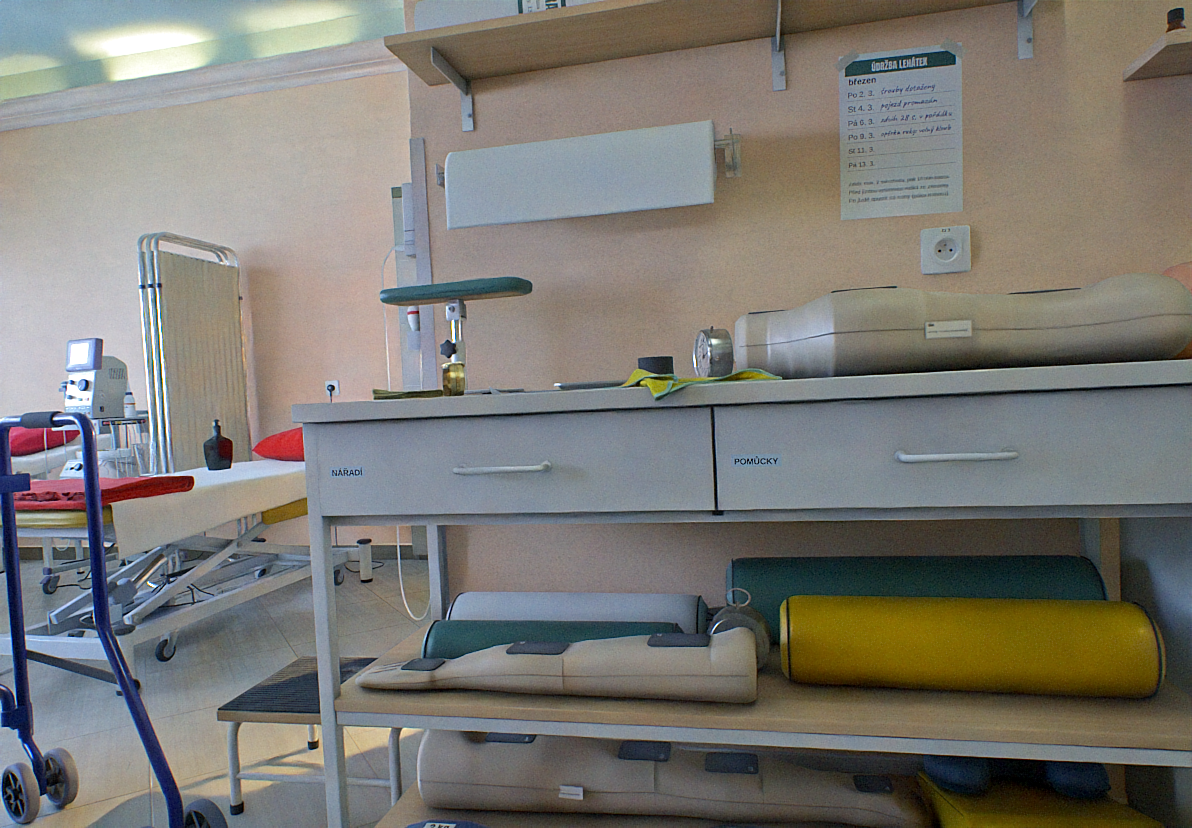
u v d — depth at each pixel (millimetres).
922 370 1070
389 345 4196
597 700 1154
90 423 1503
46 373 4693
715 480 1083
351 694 1226
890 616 1123
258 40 4276
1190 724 984
